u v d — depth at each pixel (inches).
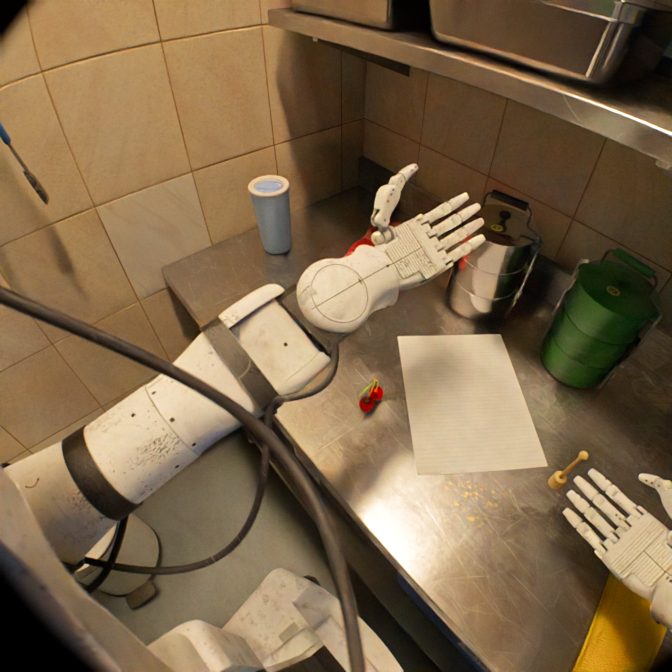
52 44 21.51
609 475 24.18
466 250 20.78
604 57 15.43
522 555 20.86
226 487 55.21
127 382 40.95
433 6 19.90
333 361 14.11
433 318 33.16
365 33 23.08
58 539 10.33
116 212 30.91
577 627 18.23
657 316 23.76
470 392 28.23
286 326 14.39
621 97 16.86
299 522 52.55
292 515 53.14
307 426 25.86
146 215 32.89
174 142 31.14
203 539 50.07
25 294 28.87
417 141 39.53
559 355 27.79
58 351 33.48
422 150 39.60
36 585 3.00
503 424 26.56
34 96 22.50
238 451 59.10
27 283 28.58
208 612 44.09
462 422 26.55
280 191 33.53
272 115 35.90
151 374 42.74
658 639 16.82
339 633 34.76
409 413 26.85
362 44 23.68
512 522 22.13
